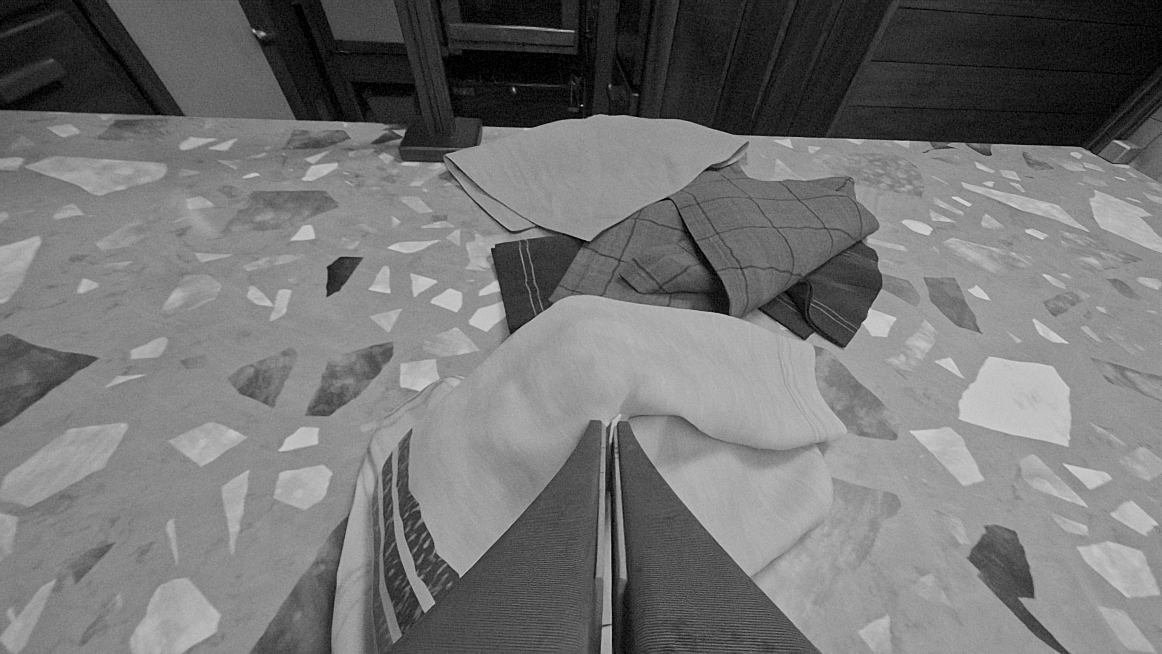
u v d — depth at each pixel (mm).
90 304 212
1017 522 177
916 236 316
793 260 238
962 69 890
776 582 154
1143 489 192
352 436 178
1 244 234
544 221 285
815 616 148
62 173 281
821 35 803
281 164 310
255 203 277
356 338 211
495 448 122
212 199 276
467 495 122
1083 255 318
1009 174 401
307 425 179
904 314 257
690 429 145
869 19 793
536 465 121
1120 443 207
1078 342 253
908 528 171
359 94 1829
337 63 1556
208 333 206
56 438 167
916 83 900
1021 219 346
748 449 171
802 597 152
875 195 353
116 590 137
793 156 389
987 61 883
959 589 158
